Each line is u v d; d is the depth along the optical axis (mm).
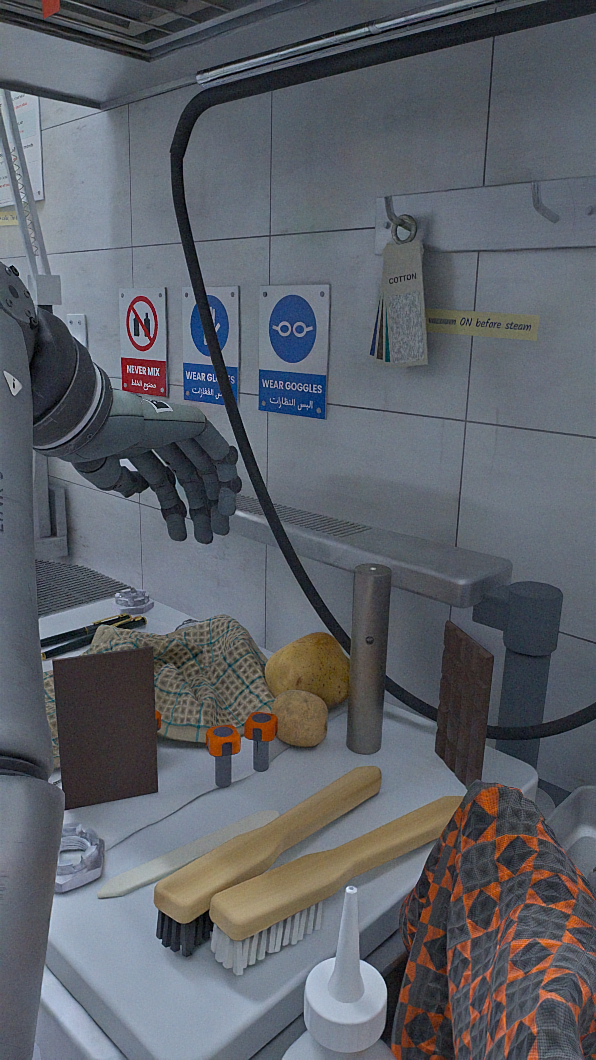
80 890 484
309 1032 311
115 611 941
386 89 803
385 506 907
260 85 605
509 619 678
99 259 1223
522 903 312
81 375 397
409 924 411
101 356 1267
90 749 553
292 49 593
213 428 510
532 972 274
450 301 797
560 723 599
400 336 811
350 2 747
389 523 907
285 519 853
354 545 764
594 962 279
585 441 723
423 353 795
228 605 1149
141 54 926
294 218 924
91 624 900
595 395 709
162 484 563
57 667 528
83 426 414
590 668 761
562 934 292
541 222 702
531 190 703
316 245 908
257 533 863
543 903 308
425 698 916
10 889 217
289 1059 329
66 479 1420
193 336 1089
